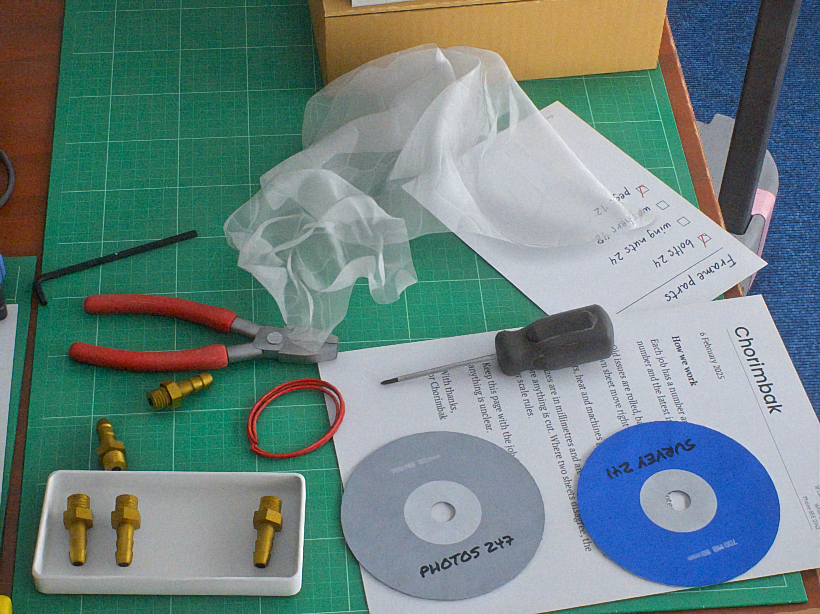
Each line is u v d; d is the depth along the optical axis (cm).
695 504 100.1
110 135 121.2
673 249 114.5
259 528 96.9
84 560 95.7
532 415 104.5
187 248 113.8
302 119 122.7
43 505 97.3
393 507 99.6
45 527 96.9
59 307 110.0
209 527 98.4
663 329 109.5
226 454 102.3
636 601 95.9
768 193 204.9
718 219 117.1
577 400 105.4
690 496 100.5
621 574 96.9
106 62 126.6
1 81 125.3
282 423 103.9
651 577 96.6
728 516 99.5
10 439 102.7
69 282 111.5
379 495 100.1
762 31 179.0
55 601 95.1
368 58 122.1
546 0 120.8
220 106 123.5
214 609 95.0
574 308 110.7
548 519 99.4
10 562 97.1
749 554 97.8
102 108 123.1
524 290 111.7
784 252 220.8
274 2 131.8
